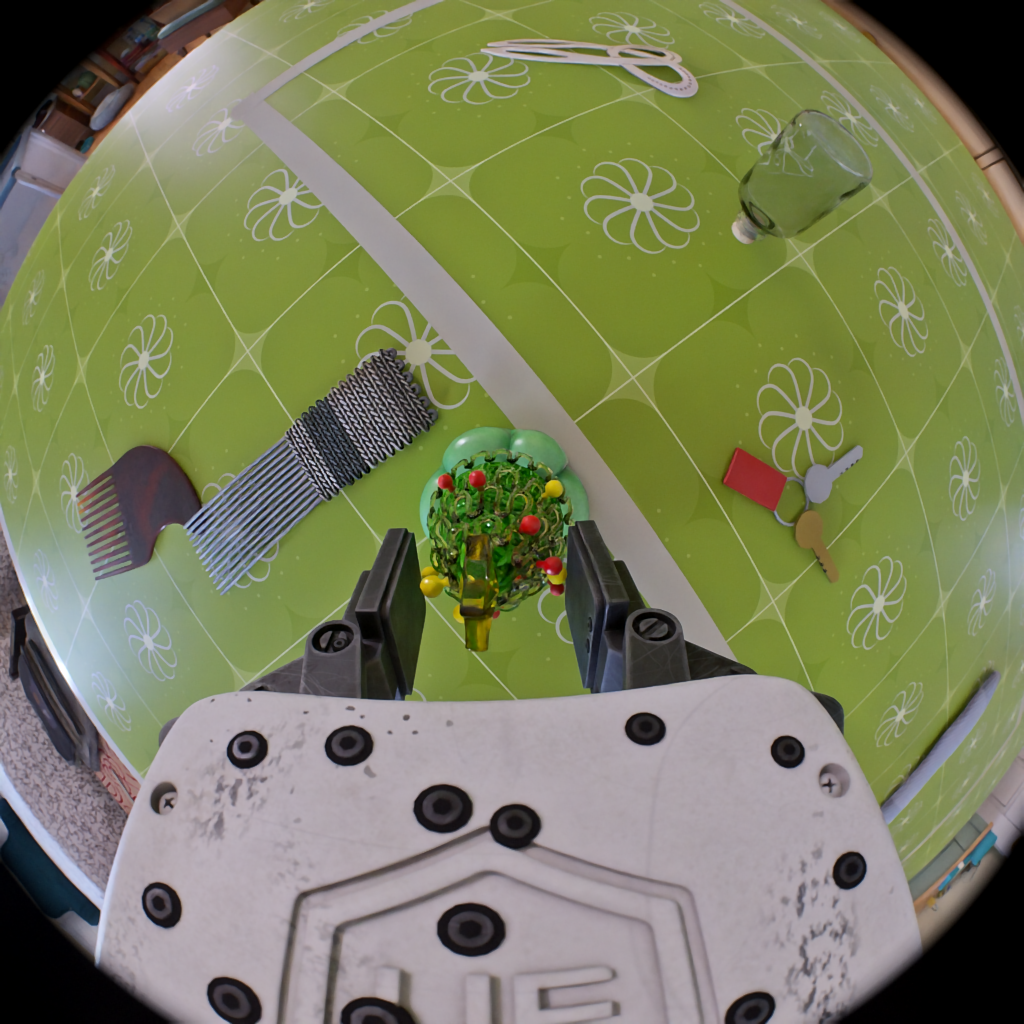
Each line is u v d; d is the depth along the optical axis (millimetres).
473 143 174
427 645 212
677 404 190
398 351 193
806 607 200
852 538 193
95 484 210
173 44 496
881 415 182
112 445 208
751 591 200
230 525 203
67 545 223
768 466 187
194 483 207
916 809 227
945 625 196
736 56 144
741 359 184
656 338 186
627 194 175
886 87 116
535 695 213
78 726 577
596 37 152
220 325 194
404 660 97
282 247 186
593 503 198
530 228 181
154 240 186
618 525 199
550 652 209
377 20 152
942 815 233
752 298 179
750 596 200
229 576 207
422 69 164
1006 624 191
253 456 203
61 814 451
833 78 131
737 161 165
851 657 203
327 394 192
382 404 192
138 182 177
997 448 172
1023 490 172
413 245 184
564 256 182
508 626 208
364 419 192
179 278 190
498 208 180
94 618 230
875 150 145
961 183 127
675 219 176
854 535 192
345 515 204
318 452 195
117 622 227
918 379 175
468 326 189
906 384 177
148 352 198
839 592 197
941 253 154
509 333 189
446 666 213
